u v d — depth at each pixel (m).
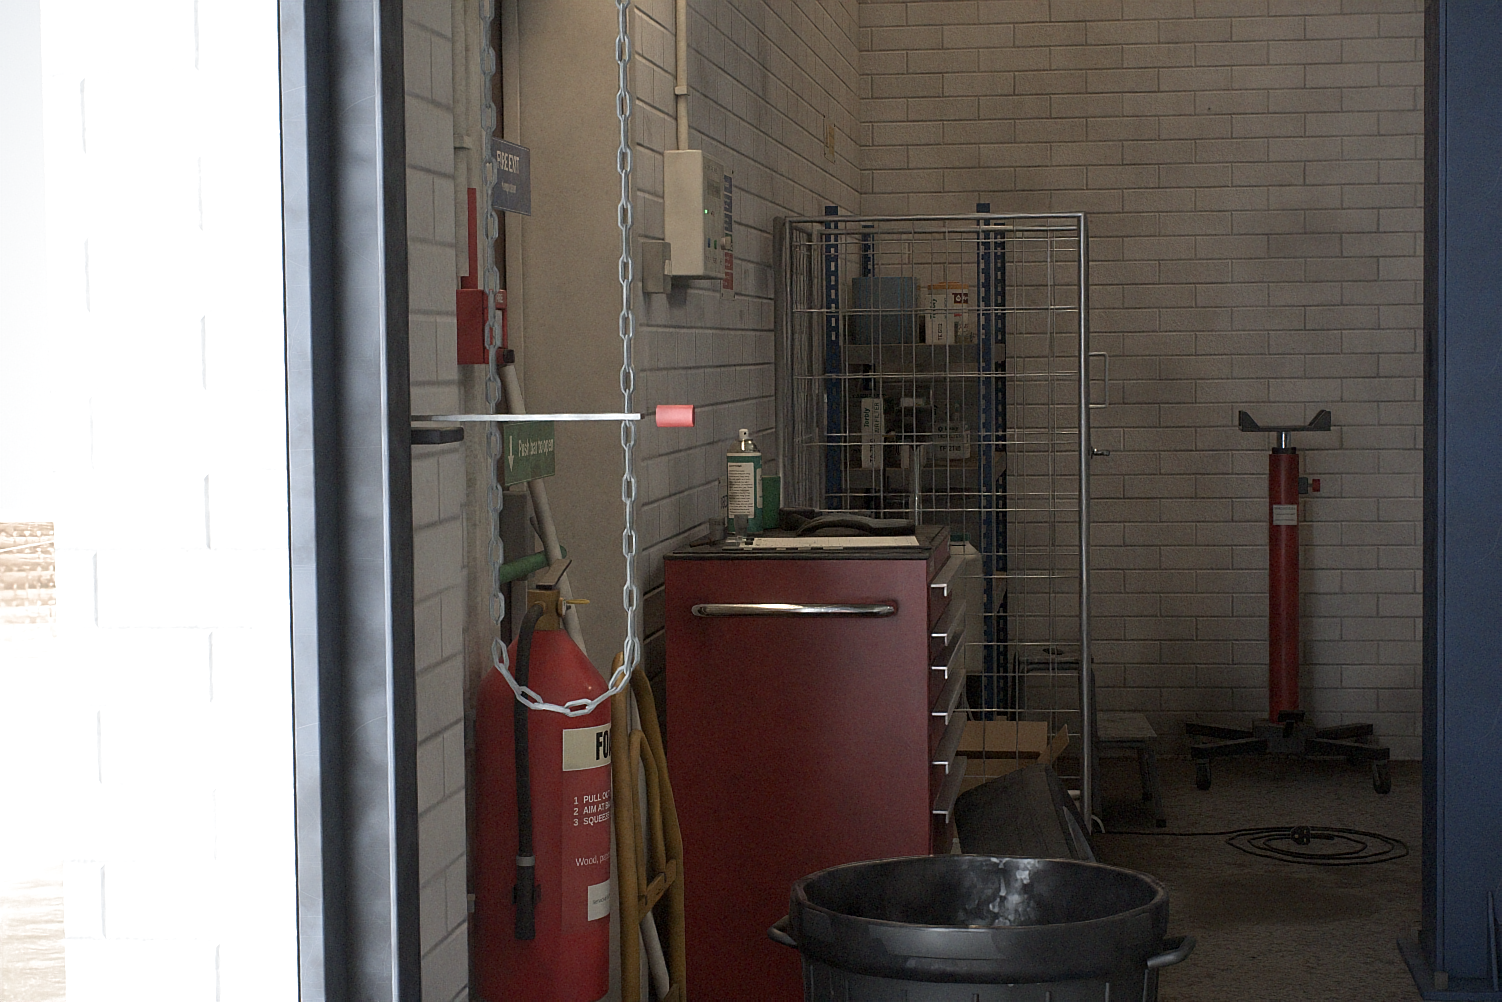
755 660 4.467
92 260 2.591
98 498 2.604
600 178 4.356
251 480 2.584
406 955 2.619
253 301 2.573
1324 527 8.575
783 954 4.489
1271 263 8.549
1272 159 8.530
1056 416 8.663
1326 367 8.546
